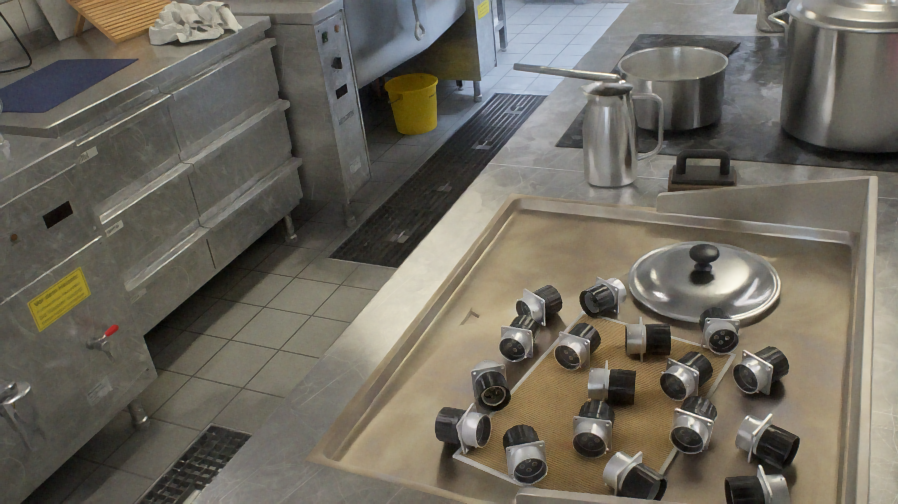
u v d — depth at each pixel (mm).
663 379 997
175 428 2457
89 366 2183
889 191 1328
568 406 1006
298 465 943
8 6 2800
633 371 991
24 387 1785
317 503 890
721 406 982
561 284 1241
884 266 1153
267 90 3007
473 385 1032
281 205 3170
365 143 3317
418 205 3528
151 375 2401
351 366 1089
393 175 3809
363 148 3317
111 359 2167
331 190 3252
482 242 1336
